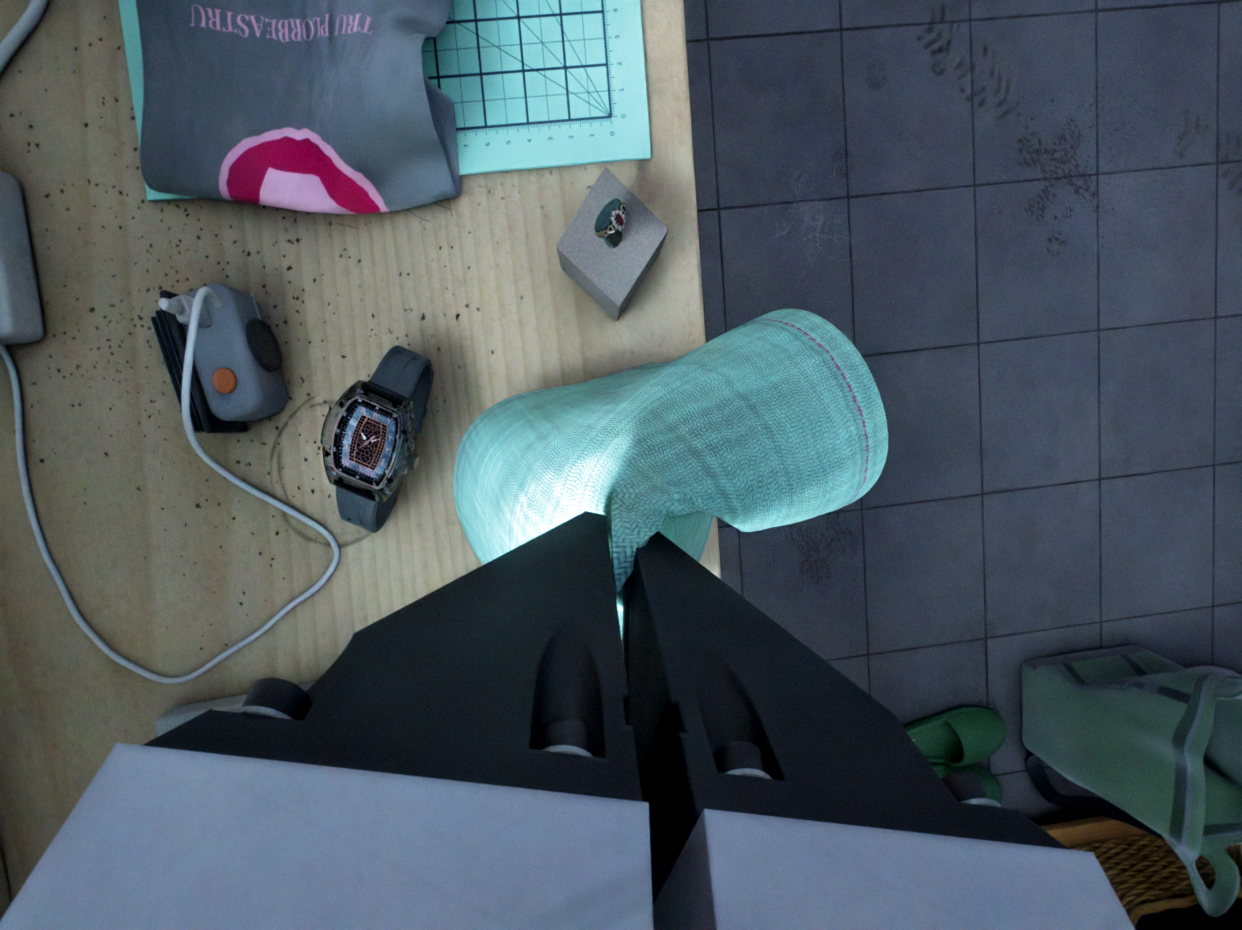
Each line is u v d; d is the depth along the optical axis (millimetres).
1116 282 1302
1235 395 1344
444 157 323
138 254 328
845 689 75
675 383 149
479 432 288
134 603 344
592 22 332
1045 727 1290
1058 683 1252
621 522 102
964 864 52
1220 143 1293
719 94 1210
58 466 334
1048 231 1282
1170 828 1071
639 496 106
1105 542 1352
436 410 347
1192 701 1056
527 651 66
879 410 149
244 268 333
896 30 1224
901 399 1290
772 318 172
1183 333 1323
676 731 63
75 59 318
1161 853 1246
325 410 342
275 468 343
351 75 279
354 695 54
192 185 307
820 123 1229
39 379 330
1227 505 1366
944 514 1319
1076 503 1339
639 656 85
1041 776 1383
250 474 342
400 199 324
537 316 346
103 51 319
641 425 131
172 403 336
